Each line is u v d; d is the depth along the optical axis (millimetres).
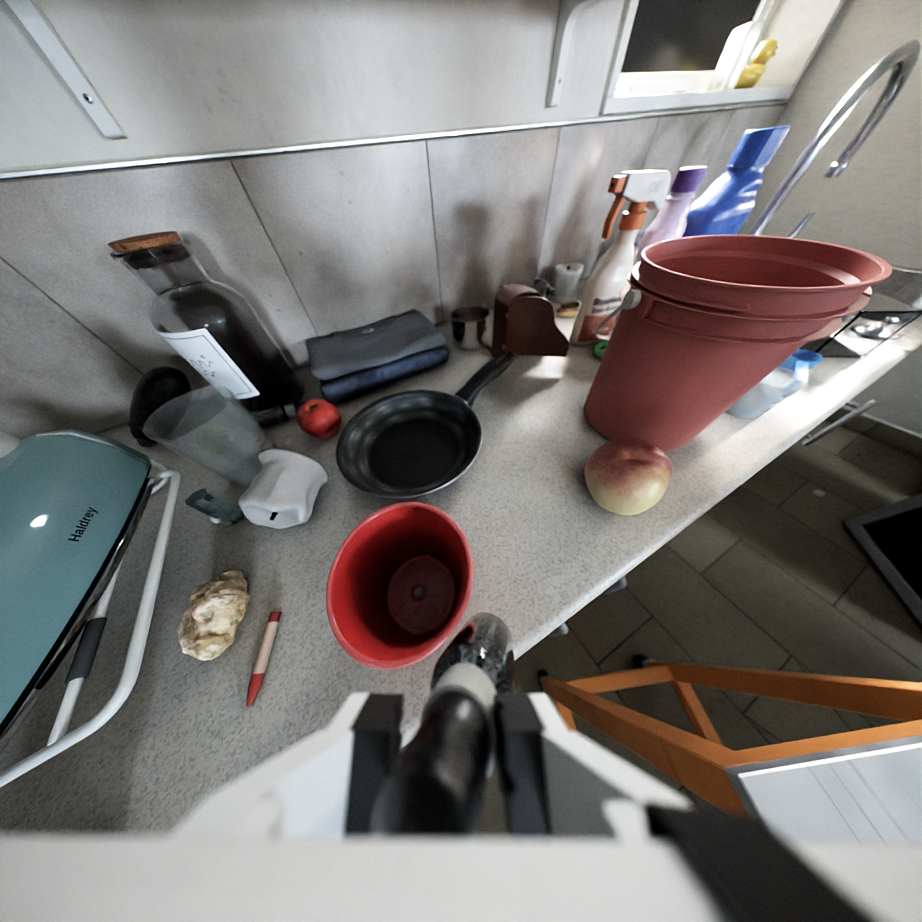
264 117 329
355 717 58
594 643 903
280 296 450
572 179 556
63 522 193
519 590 243
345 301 503
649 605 963
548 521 285
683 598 969
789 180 483
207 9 270
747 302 189
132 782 183
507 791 52
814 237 747
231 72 298
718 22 622
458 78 386
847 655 834
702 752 242
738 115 647
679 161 654
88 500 211
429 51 356
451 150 430
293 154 354
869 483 1206
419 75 366
